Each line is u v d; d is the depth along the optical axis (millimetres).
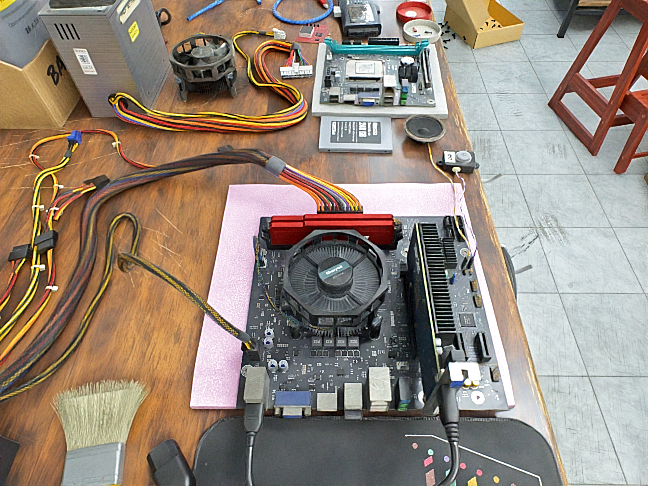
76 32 539
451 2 2475
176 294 456
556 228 1697
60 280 469
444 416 295
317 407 362
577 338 1419
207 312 336
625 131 2042
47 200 541
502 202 1784
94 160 584
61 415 383
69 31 539
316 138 605
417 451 358
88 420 365
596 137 1902
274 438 366
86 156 590
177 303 450
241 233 490
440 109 625
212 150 593
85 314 436
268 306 429
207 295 455
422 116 602
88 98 617
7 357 415
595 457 1206
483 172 1892
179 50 752
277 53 741
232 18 818
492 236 496
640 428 1250
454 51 2490
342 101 634
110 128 625
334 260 395
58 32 540
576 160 1928
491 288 455
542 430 370
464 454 357
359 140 590
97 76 588
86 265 462
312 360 395
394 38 716
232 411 383
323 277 384
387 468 351
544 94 2228
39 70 579
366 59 693
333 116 623
